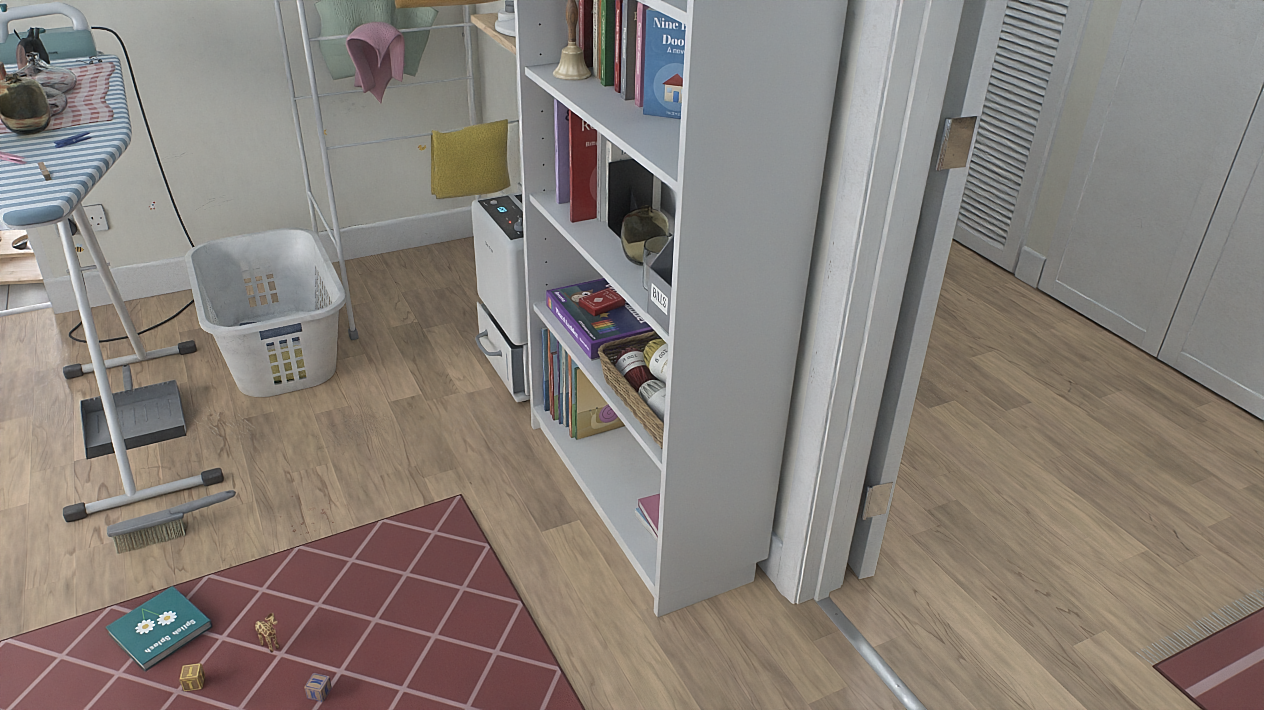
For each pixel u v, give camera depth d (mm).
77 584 2117
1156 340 2964
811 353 1838
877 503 2042
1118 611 2119
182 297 3179
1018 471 2518
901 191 1590
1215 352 2805
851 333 1734
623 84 1891
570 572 2180
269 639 1945
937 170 1614
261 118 3063
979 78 1548
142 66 2837
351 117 3190
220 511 2323
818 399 1831
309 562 2180
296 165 3189
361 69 2560
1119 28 2840
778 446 1964
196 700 1866
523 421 2651
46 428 2578
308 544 2228
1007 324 3151
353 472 2455
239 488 2394
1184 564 2245
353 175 3294
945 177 1642
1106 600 2145
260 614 2050
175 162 3014
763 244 1664
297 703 1866
